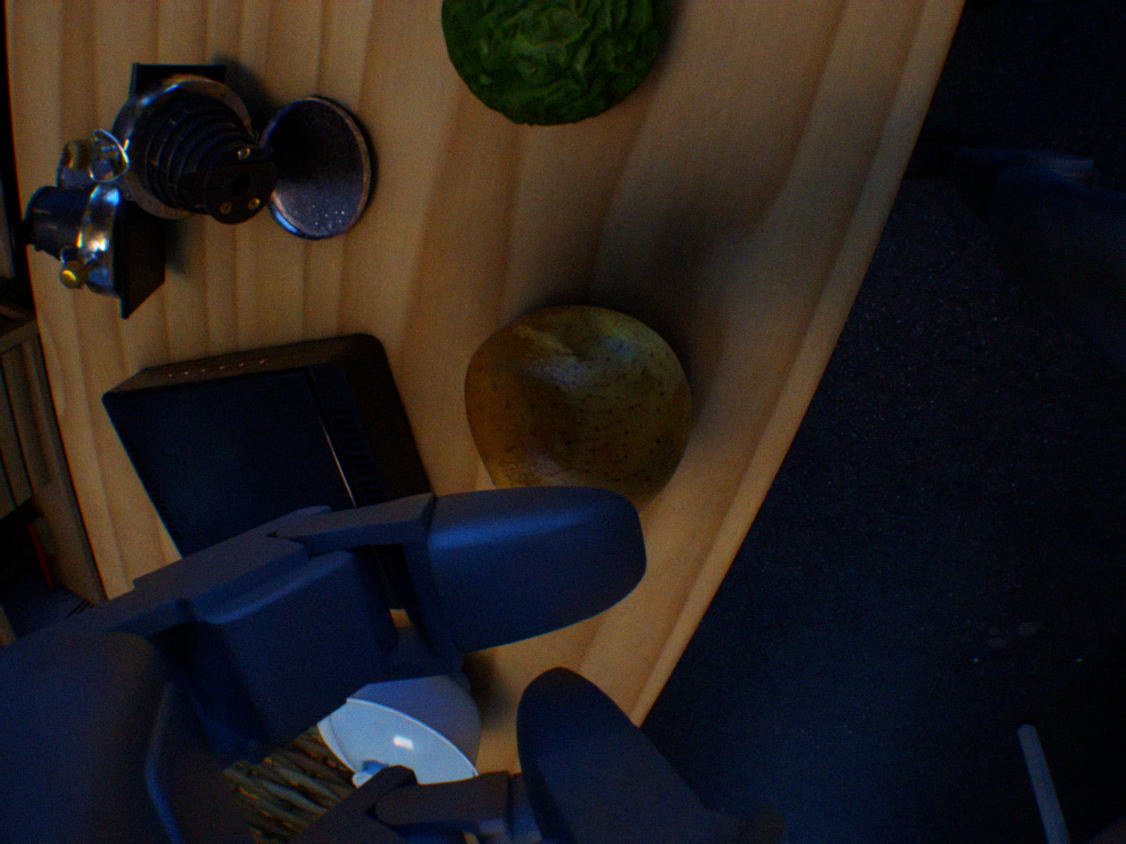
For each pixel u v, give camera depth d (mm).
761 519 1206
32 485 1567
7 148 1331
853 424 1068
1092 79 718
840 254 210
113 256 238
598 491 106
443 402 285
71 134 278
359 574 94
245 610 78
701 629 1374
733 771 1585
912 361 989
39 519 1728
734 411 248
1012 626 1151
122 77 255
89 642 61
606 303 243
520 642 344
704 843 59
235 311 296
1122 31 675
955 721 1306
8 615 1828
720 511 271
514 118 180
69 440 394
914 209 885
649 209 223
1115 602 1056
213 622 77
